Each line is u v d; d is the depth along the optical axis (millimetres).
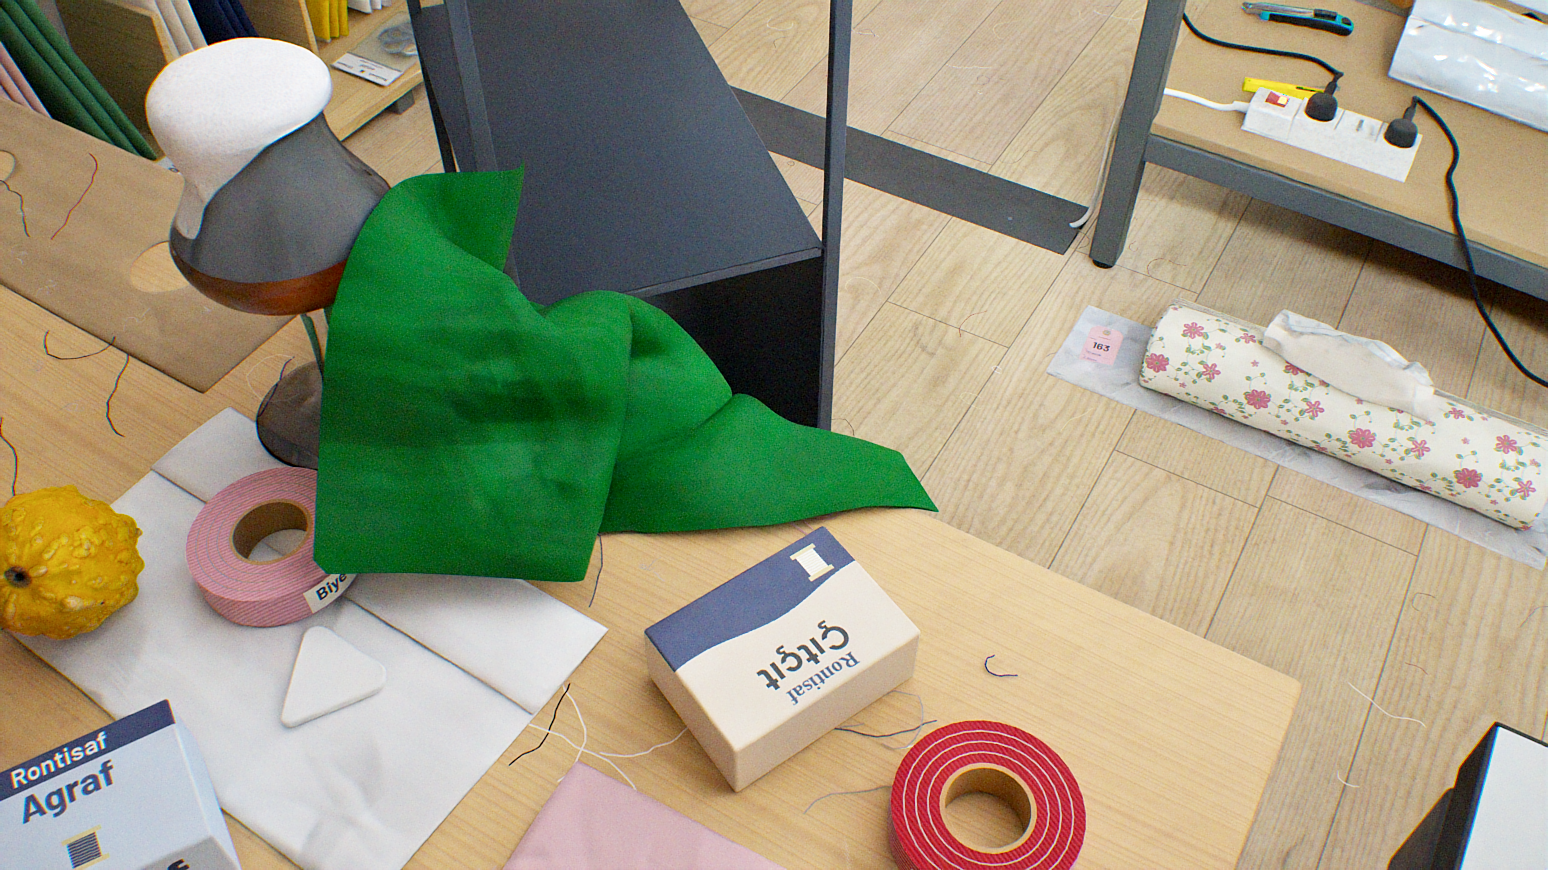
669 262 1059
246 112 491
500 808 511
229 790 513
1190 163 1744
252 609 553
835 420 1727
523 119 1188
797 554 548
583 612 572
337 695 536
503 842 502
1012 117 2186
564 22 1298
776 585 537
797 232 1085
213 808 491
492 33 1284
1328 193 1673
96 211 754
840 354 1809
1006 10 2412
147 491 614
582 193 1117
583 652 555
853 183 2065
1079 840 482
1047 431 1717
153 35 1863
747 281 1353
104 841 461
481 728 533
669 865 492
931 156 2110
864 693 529
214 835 466
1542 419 1739
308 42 2128
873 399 1753
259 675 549
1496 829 547
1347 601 1541
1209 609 1532
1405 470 1596
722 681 508
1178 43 2343
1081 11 2412
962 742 508
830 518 608
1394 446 1588
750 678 509
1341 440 1616
